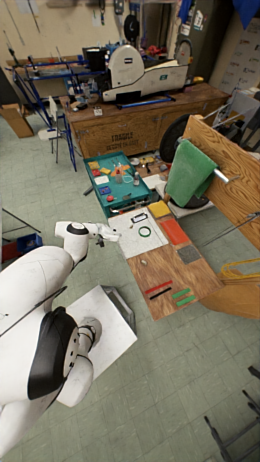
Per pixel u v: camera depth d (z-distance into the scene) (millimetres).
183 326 1367
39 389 158
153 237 924
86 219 1997
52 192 2258
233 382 1173
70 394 340
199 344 1298
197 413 1085
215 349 1280
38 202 2150
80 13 2912
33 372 158
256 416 1080
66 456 980
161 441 1016
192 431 1040
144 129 2252
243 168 444
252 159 412
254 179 428
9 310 179
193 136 573
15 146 2912
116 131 2116
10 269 211
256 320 1397
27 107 3831
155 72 1898
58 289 260
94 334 608
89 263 1675
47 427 1044
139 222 983
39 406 209
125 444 1008
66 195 2228
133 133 2242
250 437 1028
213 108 2382
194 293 758
